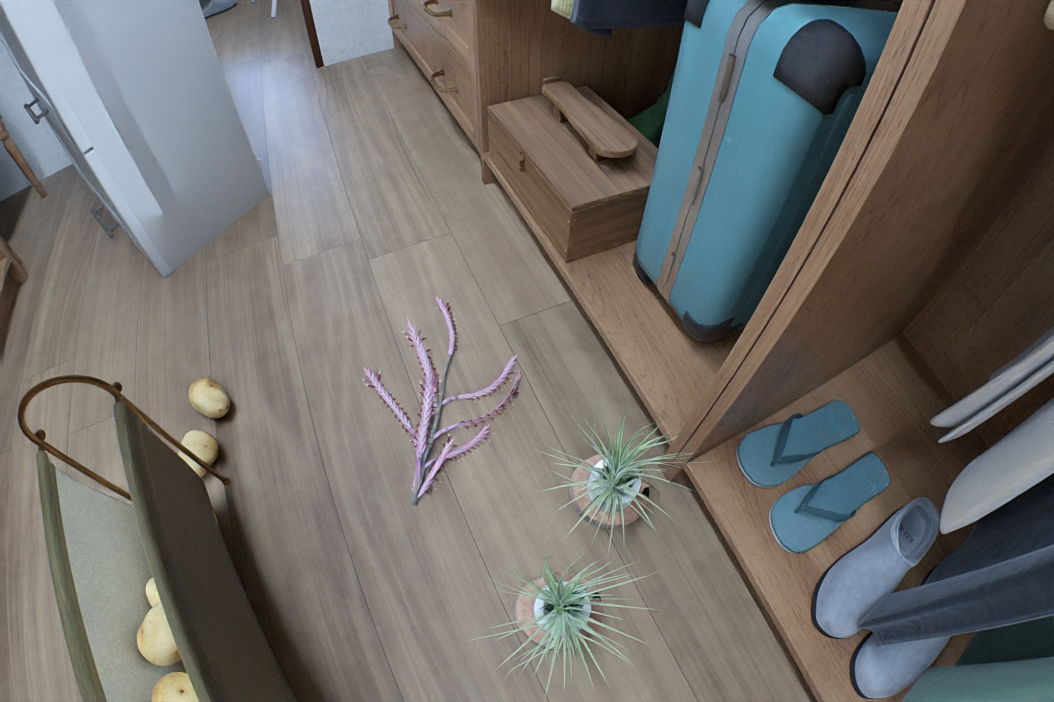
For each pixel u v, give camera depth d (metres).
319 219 1.148
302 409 0.864
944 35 0.199
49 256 1.113
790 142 0.465
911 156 0.285
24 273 1.055
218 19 2.130
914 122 0.251
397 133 1.351
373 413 0.863
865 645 0.517
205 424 0.838
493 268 1.055
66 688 0.527
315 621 0.656
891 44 0.235
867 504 0.657
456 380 0.903
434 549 0.731
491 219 1.140
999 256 0.599
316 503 0.766
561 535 0.746
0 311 0.952
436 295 1.013
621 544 0.736
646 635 0.653
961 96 0.251
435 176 1.233
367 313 0.987
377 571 0.707
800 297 0.402
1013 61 0.244
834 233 0.343
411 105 1.442
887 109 0.259
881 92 0.257
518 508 0.771
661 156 0.678
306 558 0.712
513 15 0.885
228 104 0.967
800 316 0.428
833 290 0.418
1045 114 0.359
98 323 0.971
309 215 1.157
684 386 0.785
